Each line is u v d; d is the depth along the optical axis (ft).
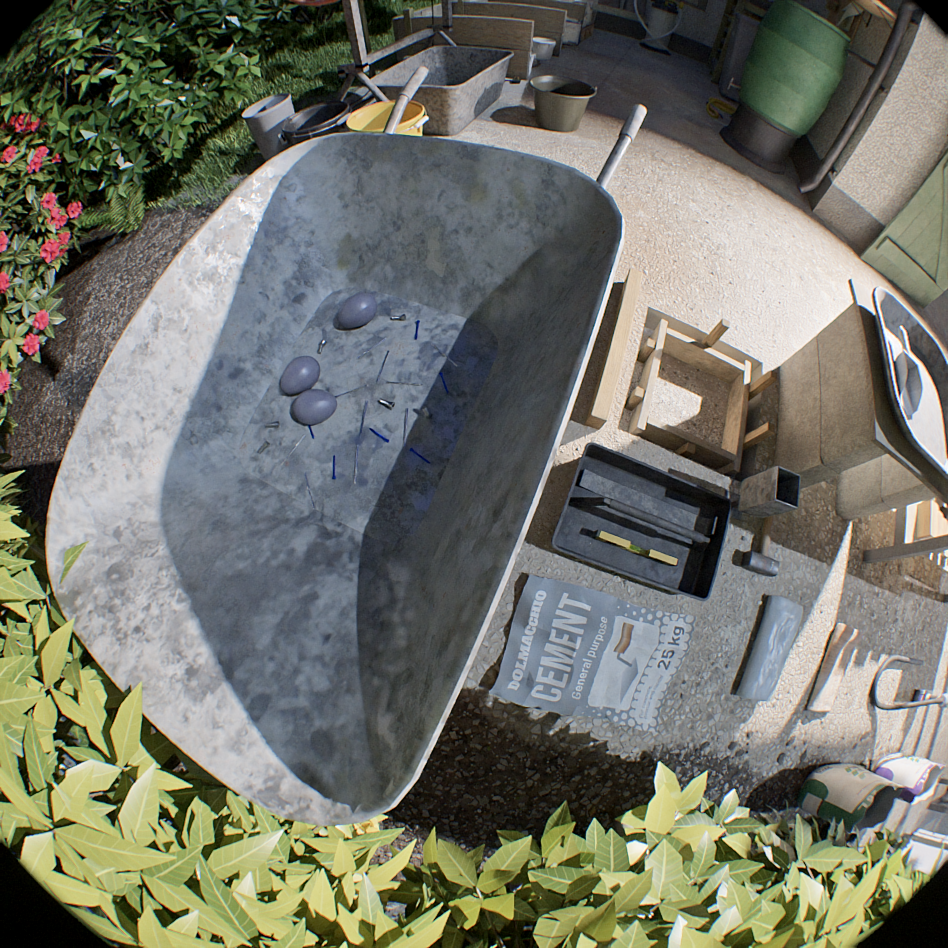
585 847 1.292
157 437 1.584
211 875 0.426
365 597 1.598
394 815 2.234
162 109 2.870
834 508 2.994
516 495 1.129
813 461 2.513
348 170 1.845
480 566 1.116
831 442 2.313
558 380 1.251
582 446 3.195
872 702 2.241
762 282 3.845
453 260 2.083
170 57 2.303
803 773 2.103
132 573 1.234
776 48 2.446
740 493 2.758
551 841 1.242
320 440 2.025
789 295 3.813
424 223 1.976
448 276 2.162
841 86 2.559
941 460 1.607
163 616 1.163
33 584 0.856
